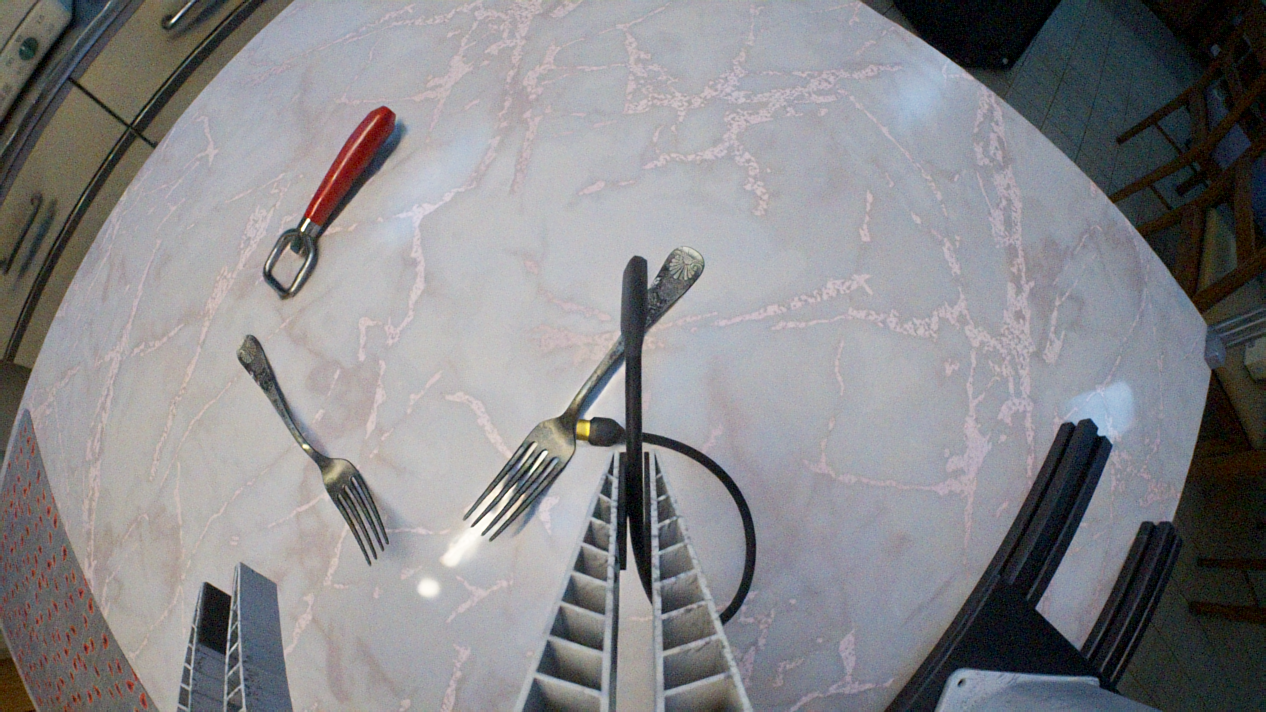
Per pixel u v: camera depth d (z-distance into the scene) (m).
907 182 0.295
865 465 0.262
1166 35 1.278
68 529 0.266
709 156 0.301
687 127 0.306
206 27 0.434
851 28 0.324
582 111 0.311
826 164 0.298
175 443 0.278
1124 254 0.282
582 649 0.102
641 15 0.329
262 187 0.315
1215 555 0.836
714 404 0.272
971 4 0.913
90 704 0.230
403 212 0.302
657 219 0.293
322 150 0.317
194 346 0.292
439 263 0.293
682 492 0.263
